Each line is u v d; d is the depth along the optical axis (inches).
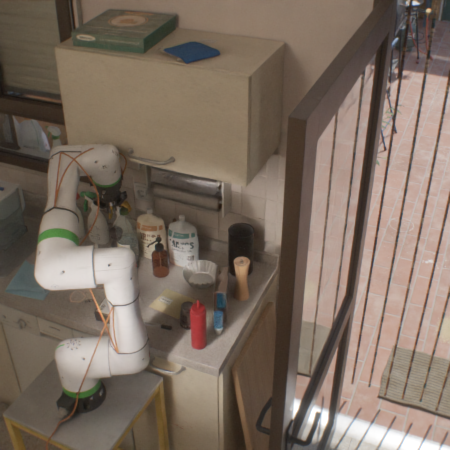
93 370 81.39
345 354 104.33
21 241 109.24
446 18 326.76
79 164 81.70
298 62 84.77
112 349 81.35
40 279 71.66
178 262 102.89
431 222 175.72
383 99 80.61
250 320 95.08
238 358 92.67
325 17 80.11
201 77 76.45
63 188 78.92
